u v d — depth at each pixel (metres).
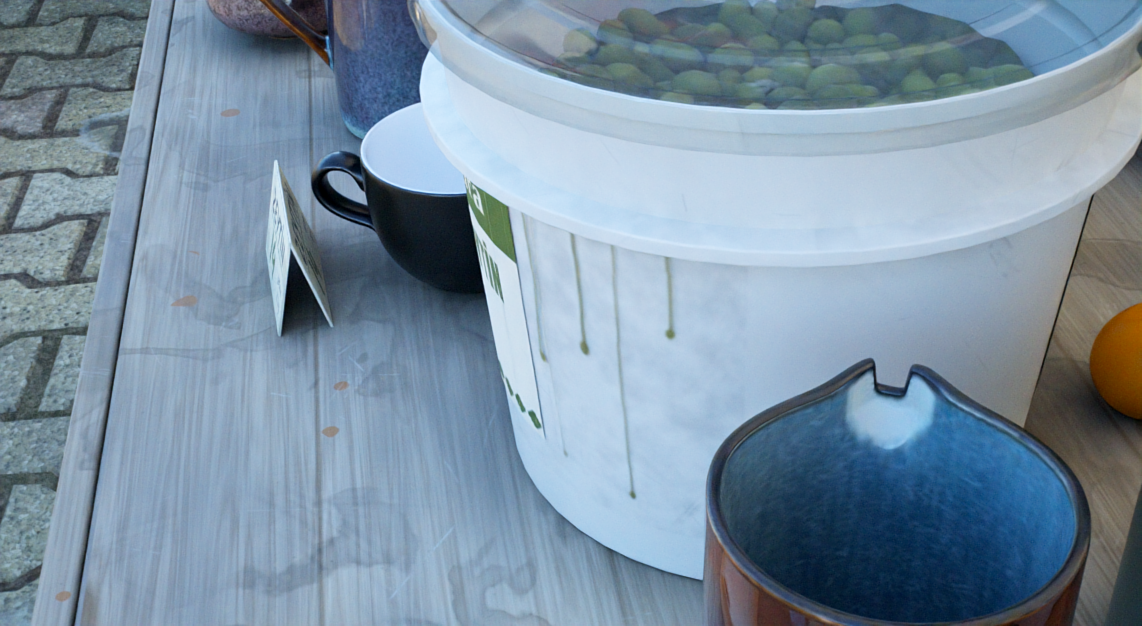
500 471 0.651
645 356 0.522
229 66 0.998
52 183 2.135
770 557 0.456
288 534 0.624
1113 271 0.757
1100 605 0.573
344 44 0.863
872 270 0.482
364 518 0.630
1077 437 0.653
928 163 0.457
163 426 0.686
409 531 0.622
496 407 0.688
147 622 0.586
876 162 0.453
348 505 0.637
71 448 0.678
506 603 0.587
